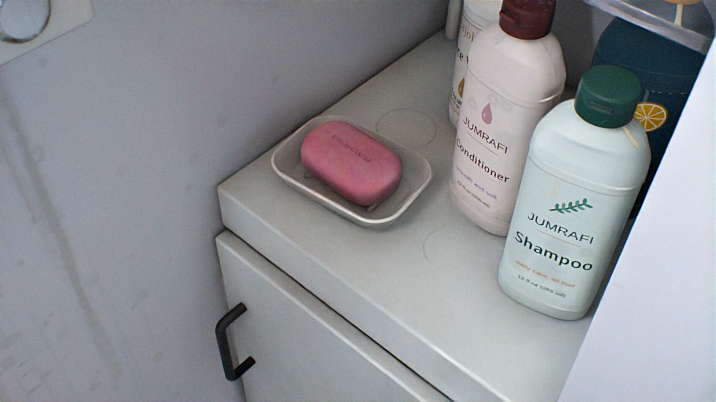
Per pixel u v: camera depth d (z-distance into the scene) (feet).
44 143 1.572
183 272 2.188
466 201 1.975
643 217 1.118
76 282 1.863
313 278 1.981
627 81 1.383
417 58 2.487
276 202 2.043
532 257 1.693
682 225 1.077
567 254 1.630
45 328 1.862
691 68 1.631
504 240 1.967
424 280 1.876
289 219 2.003
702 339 1.174
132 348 2.187
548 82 1.606
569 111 1.451
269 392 2.641
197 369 2.535
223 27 1.801
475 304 1.830
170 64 1.731
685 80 1.650
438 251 1.939
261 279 2.113
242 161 2.132
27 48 1.166
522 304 1.827
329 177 1.981
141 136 1.778
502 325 1.790
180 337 2.353
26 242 1.673
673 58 1.616
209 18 1.751
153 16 1.622
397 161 1.984
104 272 1.924
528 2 1.552
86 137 1.651
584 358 1.404
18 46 1.151
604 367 1.378
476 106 1.757
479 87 1.716
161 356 2.326
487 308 1.822
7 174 1.541
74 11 1.195
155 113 1.774
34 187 1.611
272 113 2.125
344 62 2.271
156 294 2.142
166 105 1.789
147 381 2.337
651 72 1.648
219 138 2.002
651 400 1.340
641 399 1.357
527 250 1.689
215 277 2.331
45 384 1.971
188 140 1.912
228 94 1.939
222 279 2.368
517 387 1.681
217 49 1.824
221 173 2.086
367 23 2.259
